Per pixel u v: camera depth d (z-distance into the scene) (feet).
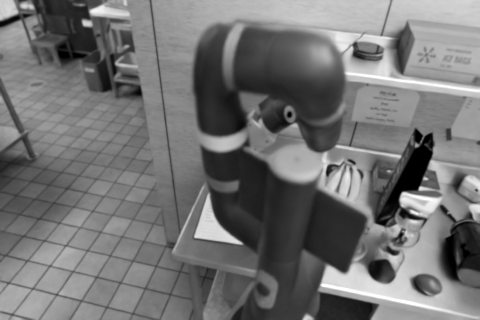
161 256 7.027
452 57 3.100
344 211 1.736
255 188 2.113
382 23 3.776
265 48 1.577
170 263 6.908
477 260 3.336
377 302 3.457
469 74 3.153
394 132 4.569
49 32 13.908
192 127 5.243
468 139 4.403
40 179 8.632
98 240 7.262
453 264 3.741
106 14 10.032
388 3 3.642
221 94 1.825
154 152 5.745
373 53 3.437
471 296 3.448
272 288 2.200
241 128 2.111
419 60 3.189
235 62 1.627
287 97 1.669
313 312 4.927
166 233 7.109
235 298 5.044
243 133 2.108
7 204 7.931
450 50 3.071
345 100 4.437
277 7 3.908
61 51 14.503
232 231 2.561
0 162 9.070
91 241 7.233
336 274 3.583
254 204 2.203
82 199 8.163
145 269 6.773
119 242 7.248
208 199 4.330
